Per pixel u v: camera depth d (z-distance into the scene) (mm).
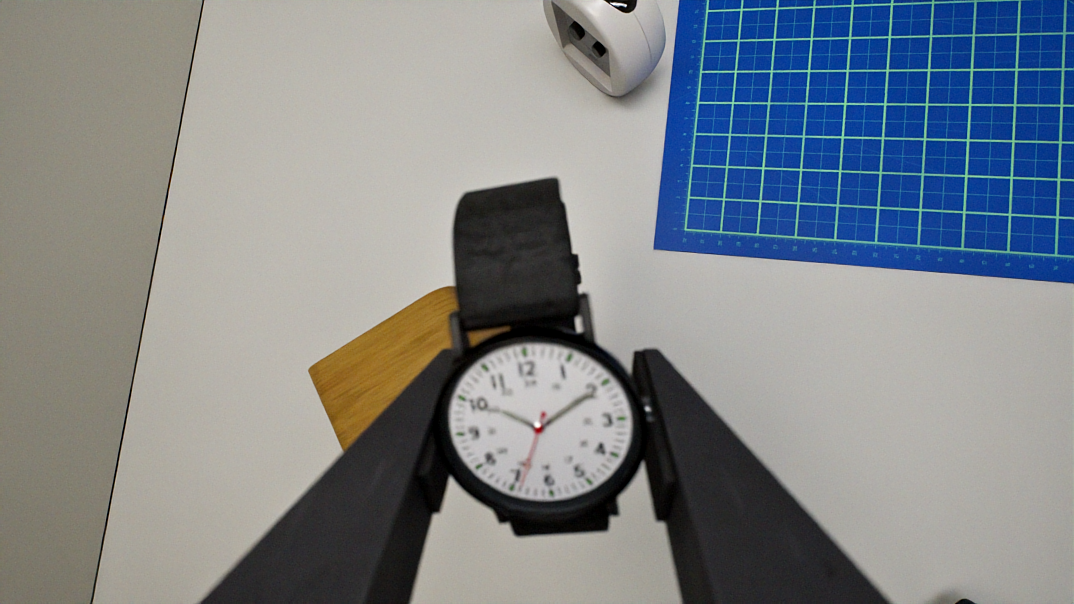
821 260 283
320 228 369
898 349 271
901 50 284
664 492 65
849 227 281
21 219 311
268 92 395
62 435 349
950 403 263
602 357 63
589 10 245
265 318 372
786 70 298
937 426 263
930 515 259
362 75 375
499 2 353
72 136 334
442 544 321
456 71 356
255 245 382
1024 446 253
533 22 345
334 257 364
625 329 307
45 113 318
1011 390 257
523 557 307
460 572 316
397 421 75
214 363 379
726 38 309
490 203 73
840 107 289
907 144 278
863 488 268
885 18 288
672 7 322
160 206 404
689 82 312
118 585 378
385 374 212
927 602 256
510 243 67
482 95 349
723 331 294
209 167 401
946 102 276
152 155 392
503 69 347
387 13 376
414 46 367
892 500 264
